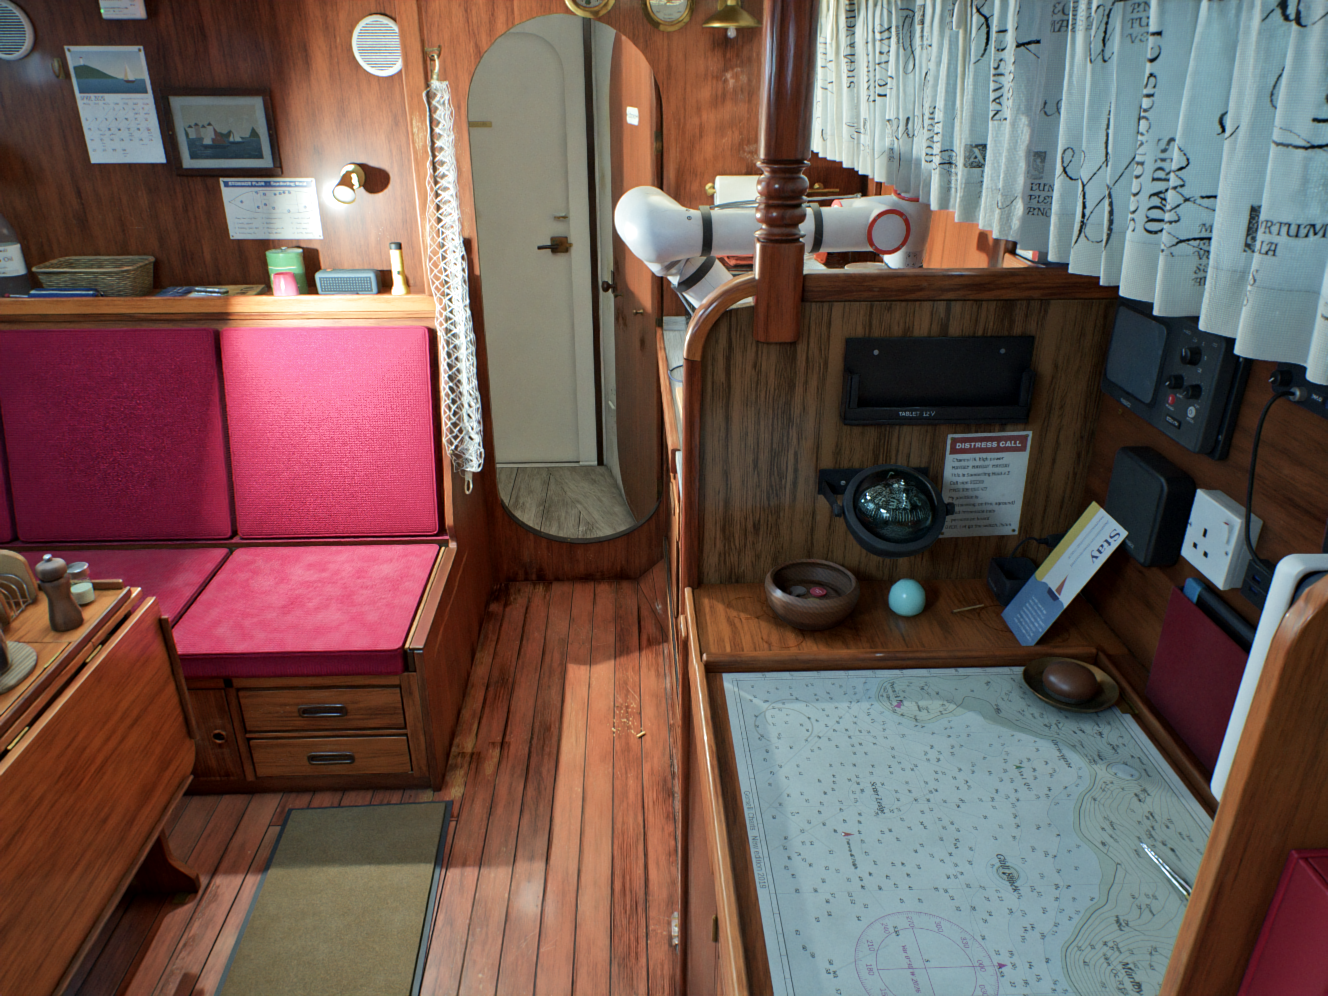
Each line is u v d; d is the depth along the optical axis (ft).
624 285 11.227
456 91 8.779
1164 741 3.707
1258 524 3.392
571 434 14.051
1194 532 3.653
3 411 8.438
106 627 5.626
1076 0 2.993
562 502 12.979
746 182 8.878
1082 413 4.562
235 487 8.629
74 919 5.128
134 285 8.888
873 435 4.570
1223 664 3.472
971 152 4.029
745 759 3.646
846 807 3.410
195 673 7.197
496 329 13.347
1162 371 3.815
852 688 4.058
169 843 7.318
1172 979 1.825
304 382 8.446
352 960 6.321
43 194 9.024
